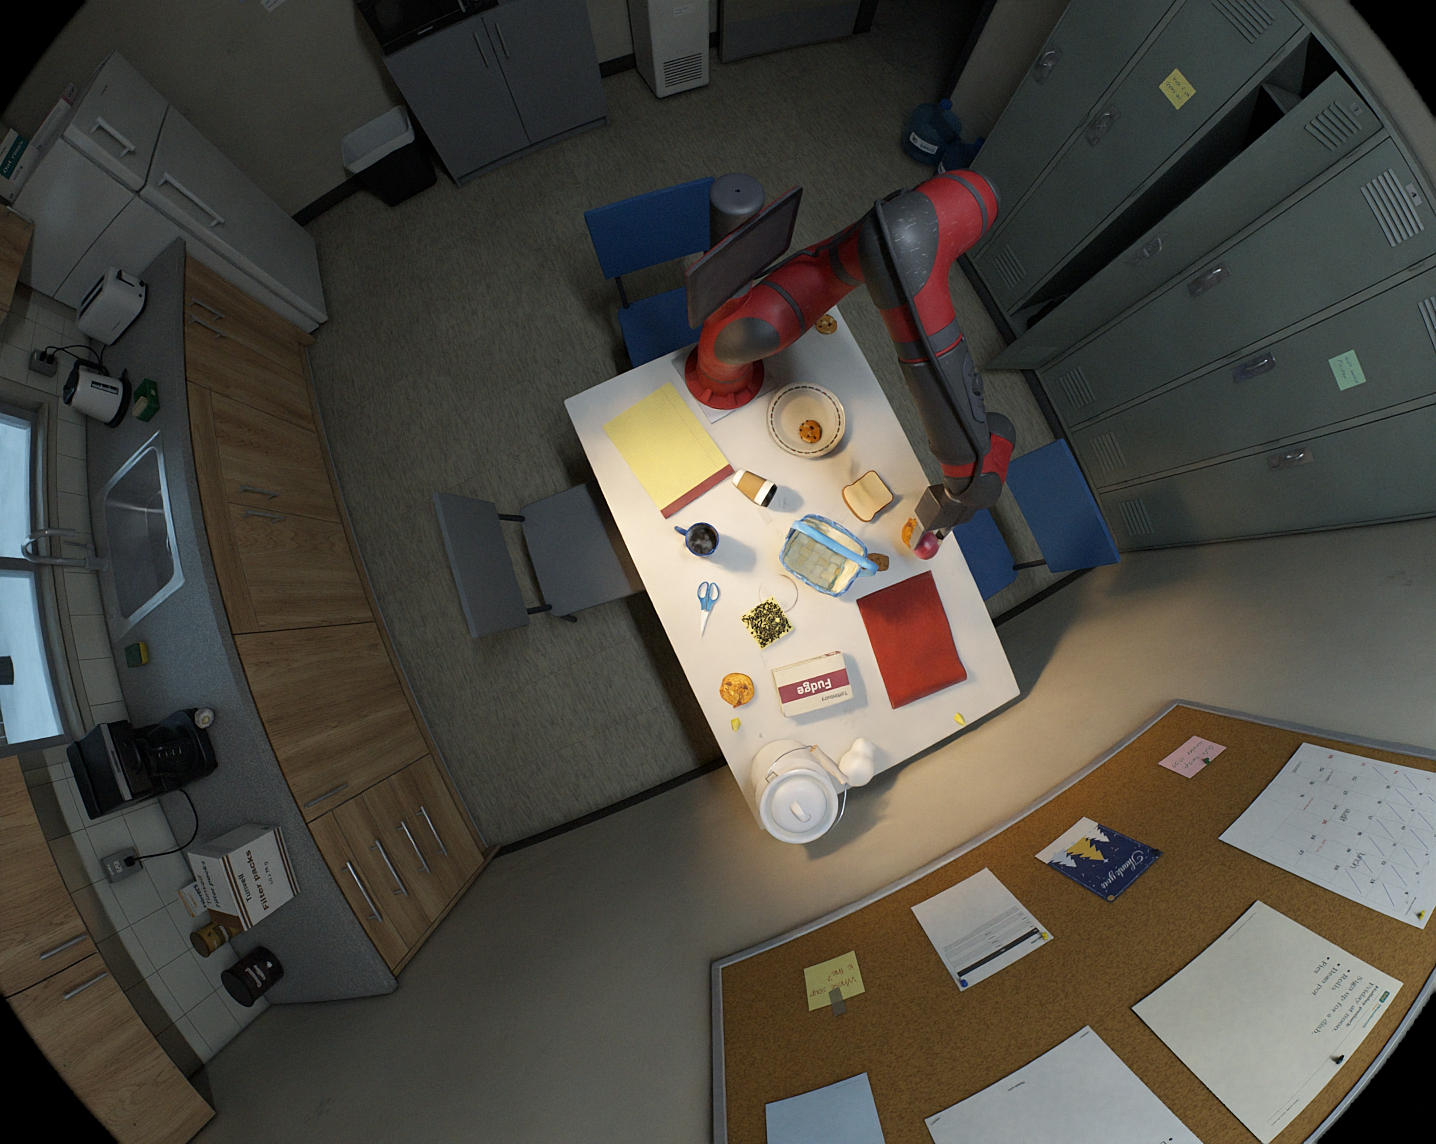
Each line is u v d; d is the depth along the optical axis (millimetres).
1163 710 793
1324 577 763
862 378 1224
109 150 589
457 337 1973
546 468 1941
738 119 2075
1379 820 261
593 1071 581
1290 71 417
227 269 1345
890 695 1159
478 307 1984
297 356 1780
